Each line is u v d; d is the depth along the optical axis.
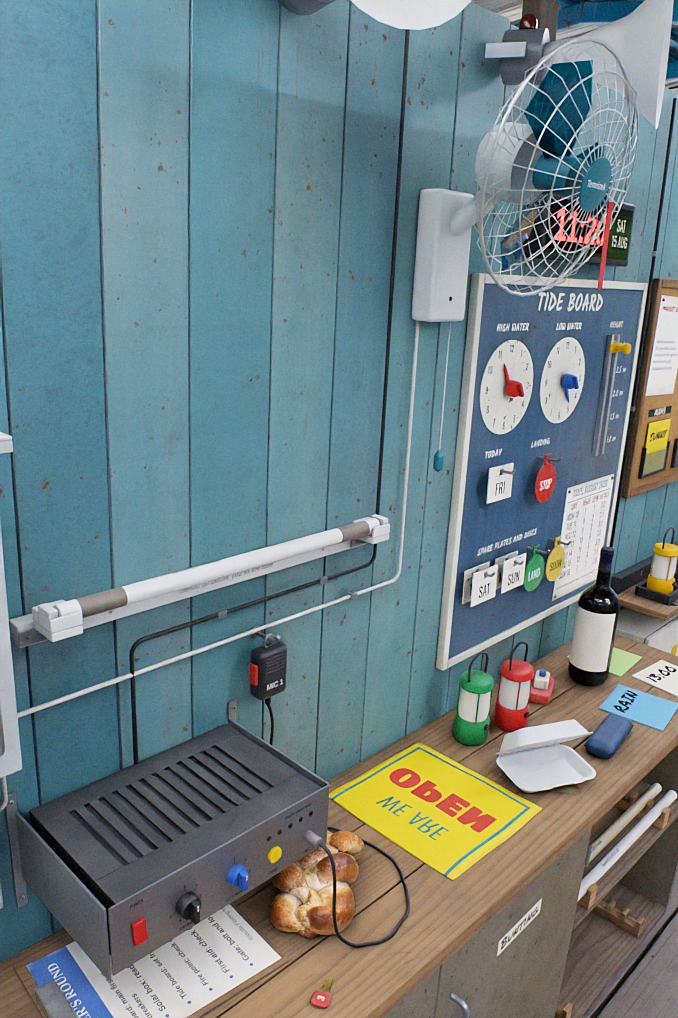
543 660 2.094
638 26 1.231
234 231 1.105
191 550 1.188
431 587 1.664
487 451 1.663
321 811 1.164
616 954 2.099
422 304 1.384
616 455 2.115
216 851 1.022
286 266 1.186
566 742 1.727
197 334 1.103
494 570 1.730
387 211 1.309
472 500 1.666
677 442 2.388
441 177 1.384
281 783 1.163
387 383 1.388
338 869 1.237
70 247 0.944
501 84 1.438
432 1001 1.234
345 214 1.245
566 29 3.333
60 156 0.908
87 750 1.139
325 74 1.150
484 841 1.405
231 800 1.121
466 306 1.521
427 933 1.204
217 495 1.198
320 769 1.544
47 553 1.020
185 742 1.250
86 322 0.983
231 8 1.015
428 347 1.470
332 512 1.390
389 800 1.508
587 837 1.554
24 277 0.914
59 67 0.881
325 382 1.303
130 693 1.169
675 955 2.221
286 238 1.173
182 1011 1.049
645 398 2.172
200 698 1.272
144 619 1.155
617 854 1.878
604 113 1.710
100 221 0.968
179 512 1.154
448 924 1.223
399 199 1.300
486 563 1.742
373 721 1.634
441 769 1.608
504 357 1.621
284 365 1.231
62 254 0.939
